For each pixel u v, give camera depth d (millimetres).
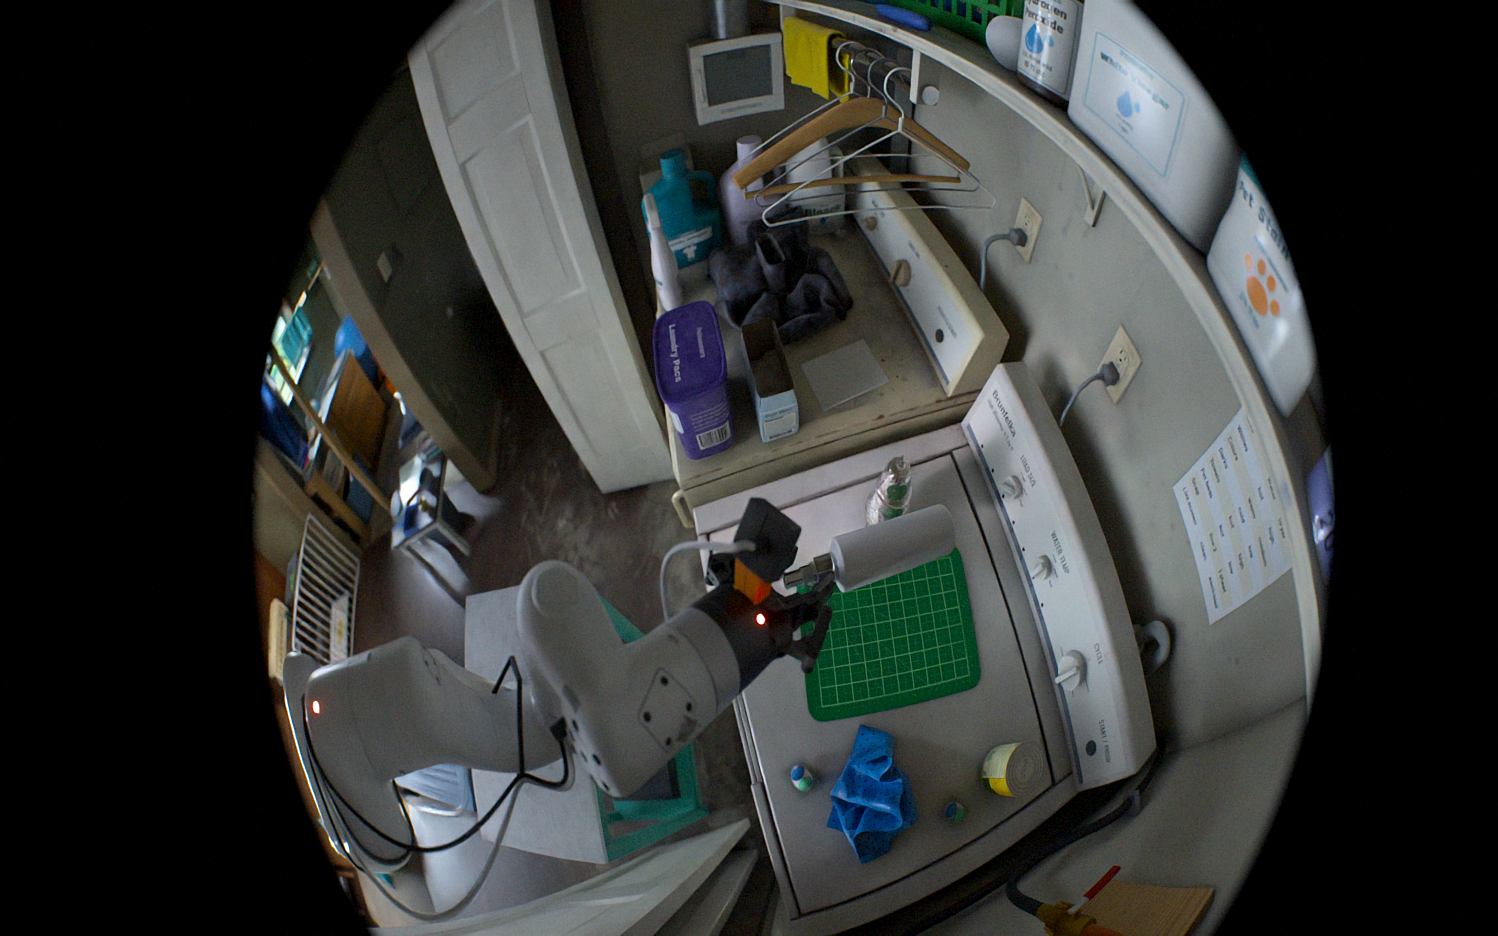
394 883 920
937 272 823
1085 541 587
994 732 633
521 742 266
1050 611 658
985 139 681
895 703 662
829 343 932
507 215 743
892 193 935
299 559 1037
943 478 805
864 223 996
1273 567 231
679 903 511
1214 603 383
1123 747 472
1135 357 505
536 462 1952
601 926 354
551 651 253
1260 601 262
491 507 1871
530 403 2101
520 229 795
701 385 686
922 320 908
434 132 410
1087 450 714
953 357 833
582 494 1872
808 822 599
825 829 594
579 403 1386
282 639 692
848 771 615
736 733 1501
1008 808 579
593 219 973
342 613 1589
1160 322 421
